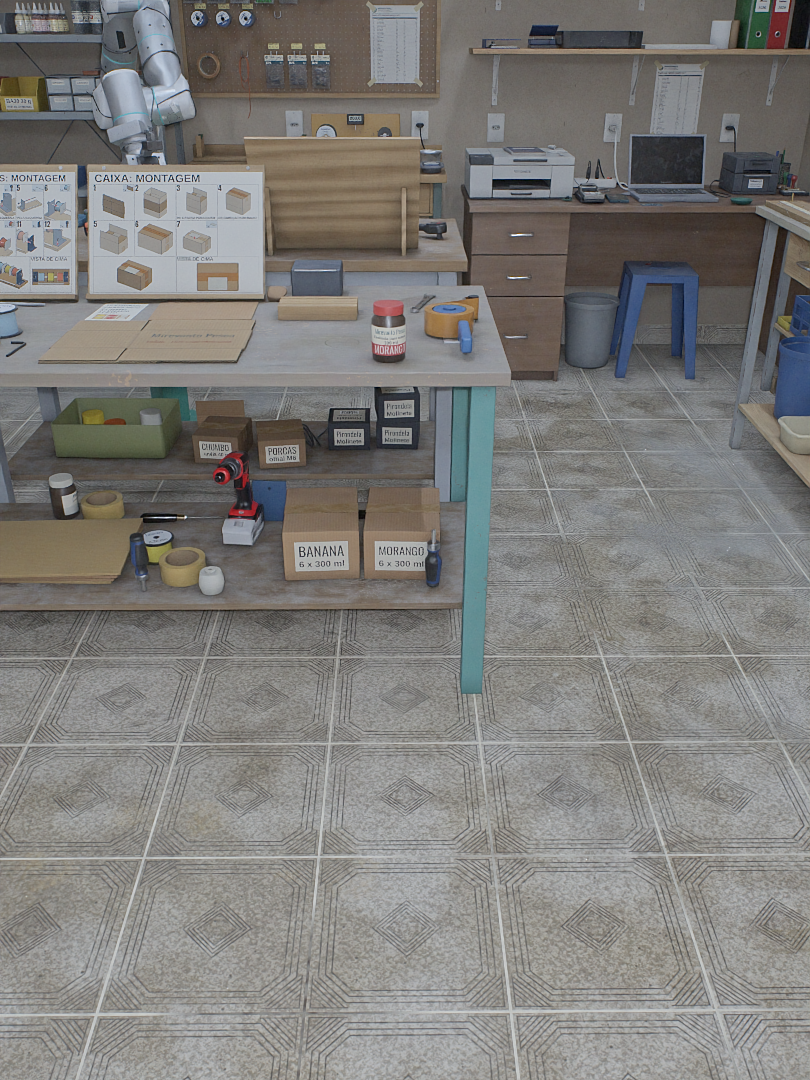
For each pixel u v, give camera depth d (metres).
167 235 2.372
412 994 1.592
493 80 4.282
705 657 2.442
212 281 2.373
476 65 4.257
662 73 4.278
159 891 1.780
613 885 1.795
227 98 4.309
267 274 2.576
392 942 1.682
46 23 3.915
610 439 3.724
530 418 3.921
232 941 1.683
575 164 4.451
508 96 4.316
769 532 3.043
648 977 1.621
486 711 2.248
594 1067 1.481
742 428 3.602
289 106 4.326
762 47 4.010
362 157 2.417
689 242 4.550
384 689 2.322
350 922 1.720
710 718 2.227
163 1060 1.490
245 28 4.162
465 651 2.249
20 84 4.143
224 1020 1.550
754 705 2.270
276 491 2.576
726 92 4.316
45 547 2.425
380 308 1.904
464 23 4.180
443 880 1.804
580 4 4.151
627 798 1.996
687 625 2.572
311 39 4.184
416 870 1.826
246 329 2.137
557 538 3.006
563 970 1.633
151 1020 1.550
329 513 2.366
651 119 4.365
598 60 4.252
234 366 1.929
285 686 2.332
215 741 2.153
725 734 2.177
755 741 2.157
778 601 2.680
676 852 1.866
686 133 4.393
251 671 2.385
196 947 1.672
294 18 4.146
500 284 4.108
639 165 4.201
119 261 2.371
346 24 4.158
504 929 1.707
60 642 2.496
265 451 2.898
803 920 1.725
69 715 2.232
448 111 4.342
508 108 4.338
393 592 2.290
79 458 2.993
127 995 1.590
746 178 4.188
